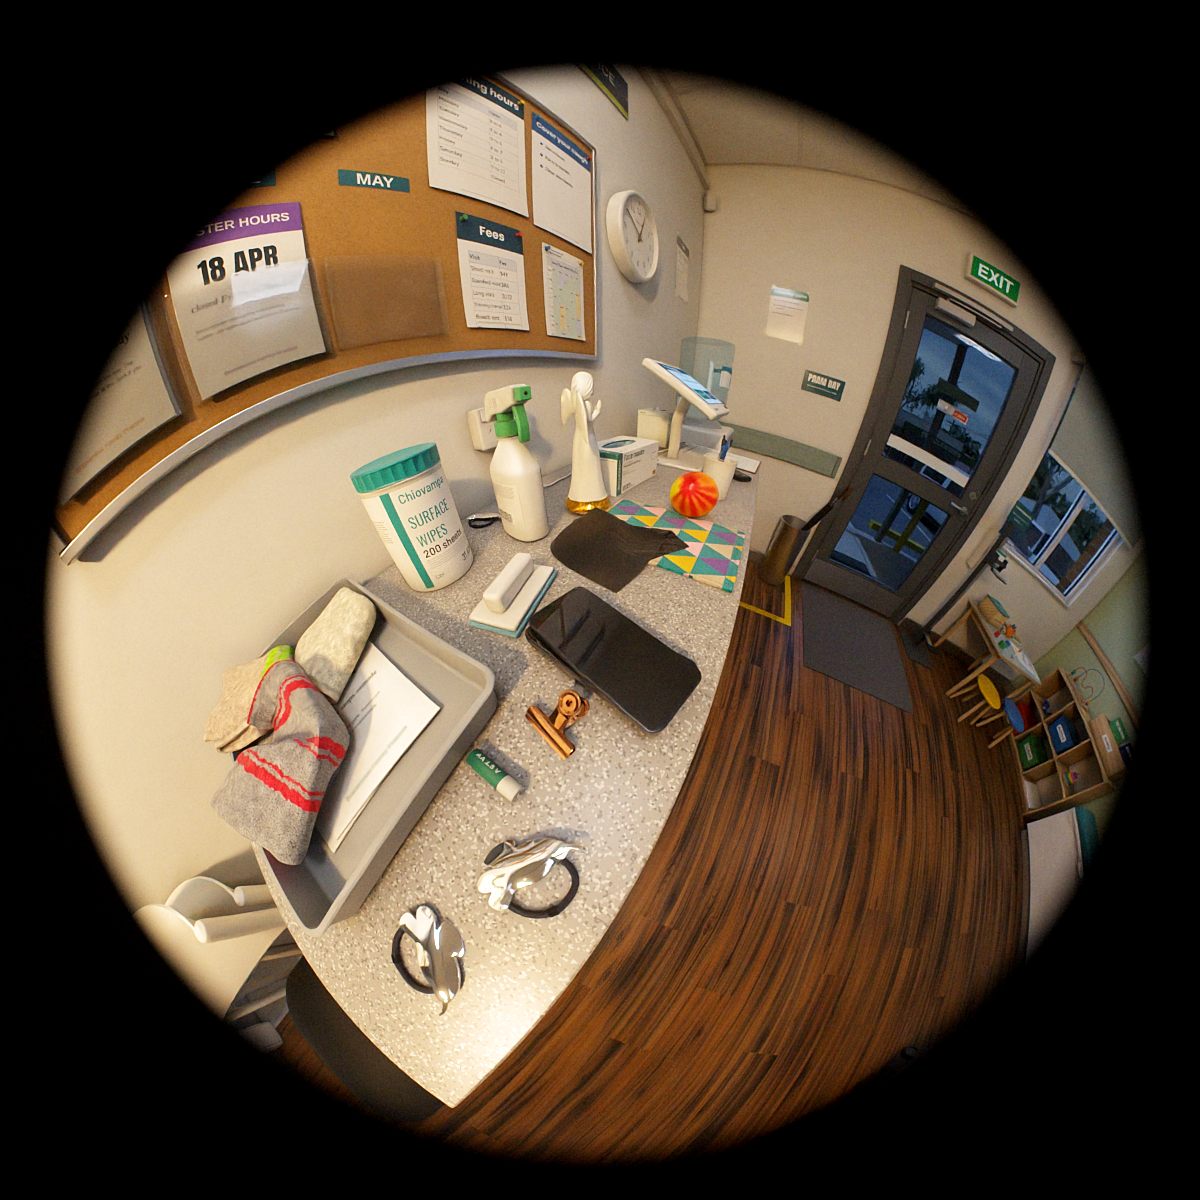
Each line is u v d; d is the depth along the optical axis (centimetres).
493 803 15.7
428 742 18.1
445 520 27.4
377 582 33.1
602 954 47.7
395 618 23.6
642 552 34.8
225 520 12.6
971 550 76.2
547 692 21.9
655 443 52.5
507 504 34.3
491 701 19.2
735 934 48.1
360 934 7.1
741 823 76.0
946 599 102.9
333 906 6.3
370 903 9.0
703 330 99.3
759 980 33.4
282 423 14.3
